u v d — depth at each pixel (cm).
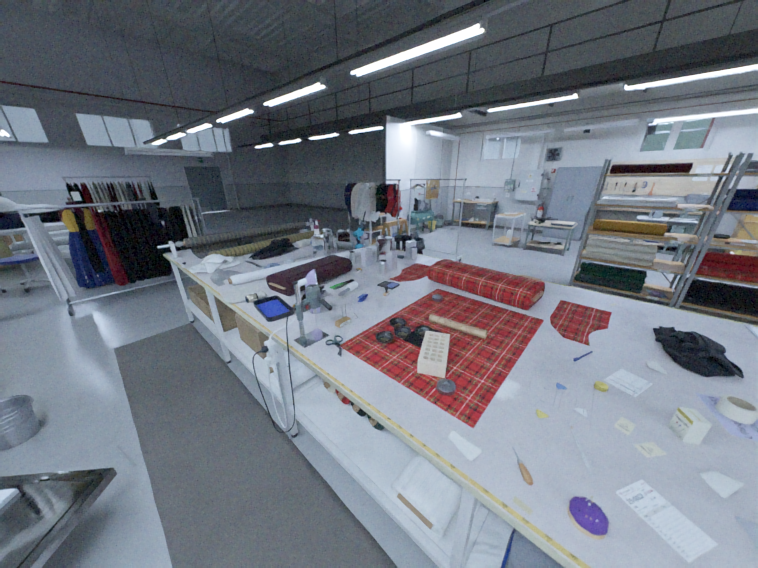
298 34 1019.9
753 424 92.7
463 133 863.0
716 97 526.6
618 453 83.6
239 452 178.7
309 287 133.1
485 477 77.3
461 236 774.7
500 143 809.0
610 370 118.1
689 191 584.5
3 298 413.3
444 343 127.1
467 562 105.4
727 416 95.4
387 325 154.6
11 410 195.4
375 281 218.4
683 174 311.5
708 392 106.1
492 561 105.7
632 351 130.3
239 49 1148.6
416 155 770.7
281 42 1091.4
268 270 226.4
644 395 104.9
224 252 276.2
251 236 335.8
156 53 1072.9
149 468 170.1
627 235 360.1
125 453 180.1
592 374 115.9
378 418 97.5
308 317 164.7
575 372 117.1
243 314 169.5
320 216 1176.3
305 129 1162.6
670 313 164.2
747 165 281.6
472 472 78.7
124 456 178.2
